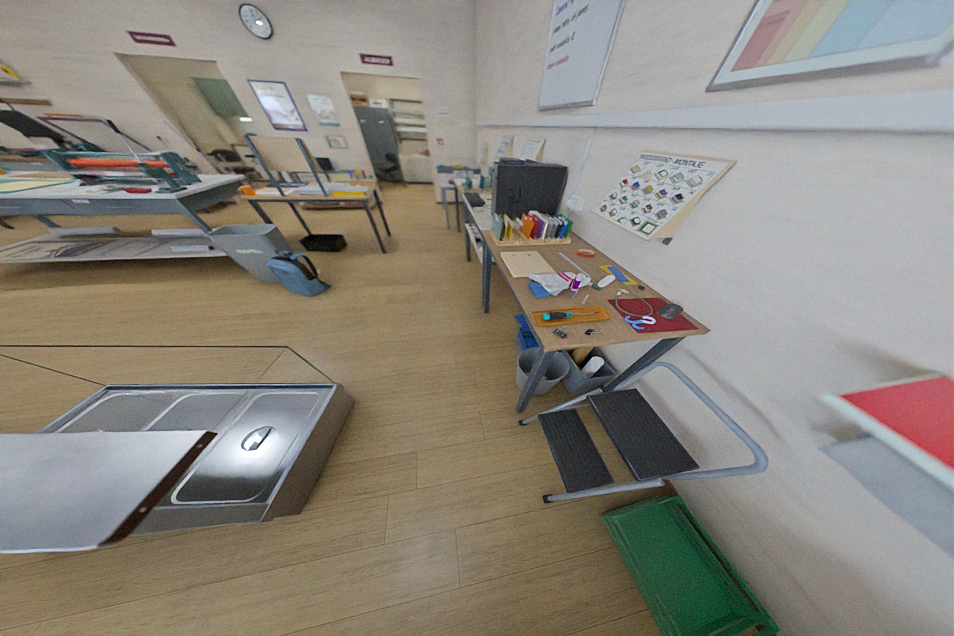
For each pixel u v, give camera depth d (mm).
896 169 456
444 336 1883
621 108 1060
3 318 1837
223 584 843
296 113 3595
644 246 1048
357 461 1165
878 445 473
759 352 704
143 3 2689
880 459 468
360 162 4225
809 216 571
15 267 2415
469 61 3461
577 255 1280
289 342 1764
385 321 1996
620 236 1179
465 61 3455
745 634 805
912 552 500
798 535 678
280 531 957
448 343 1824
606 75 1116
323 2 2874
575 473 976
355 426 1299
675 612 833
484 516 1020
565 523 1013
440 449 1224
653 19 864
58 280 2267
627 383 1019
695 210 820
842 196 520
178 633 760
